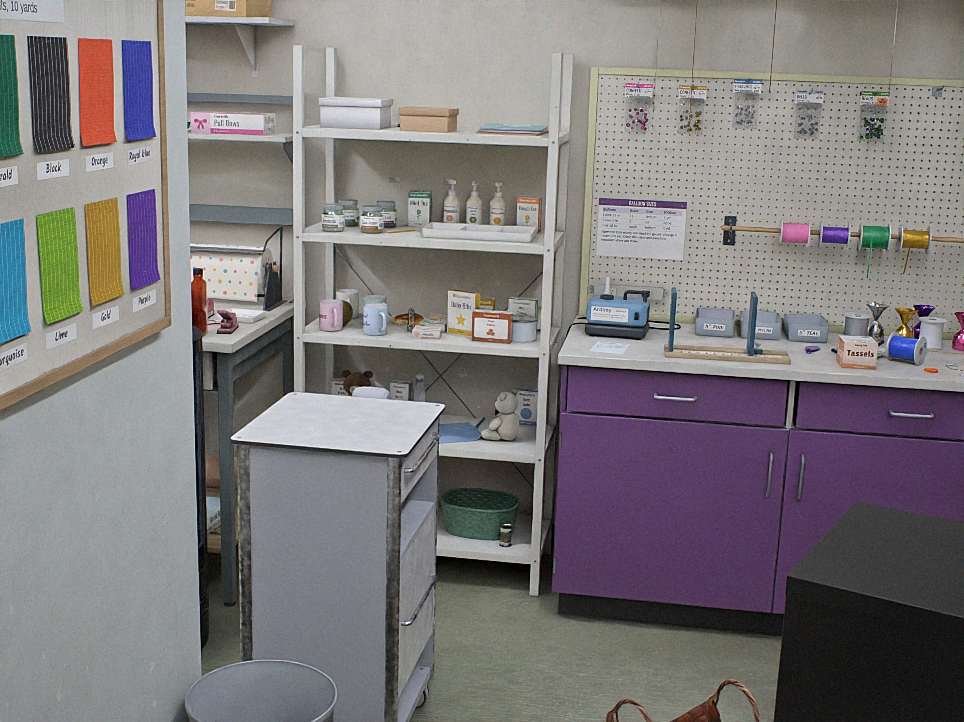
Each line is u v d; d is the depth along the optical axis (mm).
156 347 2375
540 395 4021
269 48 4350
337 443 2910
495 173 4315
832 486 3732
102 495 2187
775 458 3743
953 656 2000
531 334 4097
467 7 4203
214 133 4235
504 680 3603
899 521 2397
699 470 3792
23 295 1830
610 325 4008
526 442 4211
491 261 4388
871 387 3645
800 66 4063
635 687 3583
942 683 2017
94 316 2063
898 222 4087
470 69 4248
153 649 2455
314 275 4512
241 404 4676
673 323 3747
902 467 3683
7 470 1862
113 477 2226
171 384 2459
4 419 1844
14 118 1770
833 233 4020
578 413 3826
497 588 4235
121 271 2153
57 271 1923
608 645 3840
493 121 4275
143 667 2412
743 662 3752
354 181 4407
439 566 4405
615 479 3844
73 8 1920
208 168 4488
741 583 3850
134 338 2215
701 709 2975
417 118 3957
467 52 4237
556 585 3957
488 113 4272
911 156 4033
